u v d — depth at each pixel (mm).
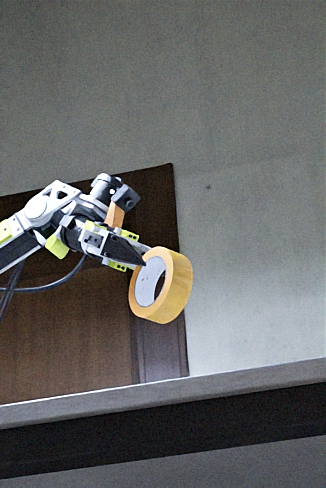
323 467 1164
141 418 957
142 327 2782
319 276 2740
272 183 2927
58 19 3483
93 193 1636
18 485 1156
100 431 961
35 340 2955
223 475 1169
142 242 2920
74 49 3393
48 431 975
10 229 1668
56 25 3471
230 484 1202
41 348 2936
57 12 3501
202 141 3066
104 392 970
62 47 3412
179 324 2751
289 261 2786
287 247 2809
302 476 1191
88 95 3275
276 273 2778
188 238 2906
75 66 3353
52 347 2929
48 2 3538
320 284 2727
